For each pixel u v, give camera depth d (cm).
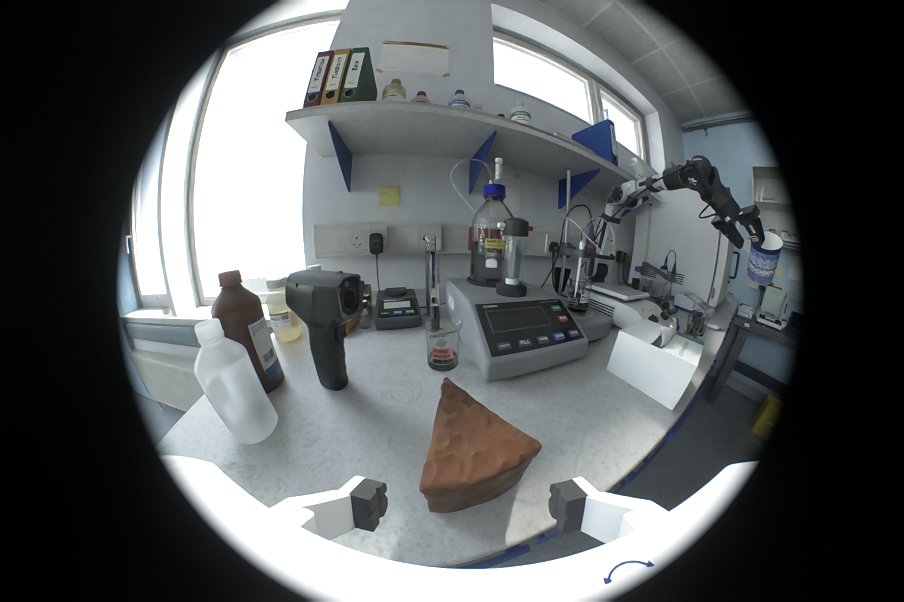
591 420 17.3
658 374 17.8
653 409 16.2
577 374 26.1
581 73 79.9
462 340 37.4
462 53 50.6
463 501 8.9
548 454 14.2
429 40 45.0
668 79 56.2
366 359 29.2
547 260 88.5
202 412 9.6
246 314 15.2
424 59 48.5
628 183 40.6
